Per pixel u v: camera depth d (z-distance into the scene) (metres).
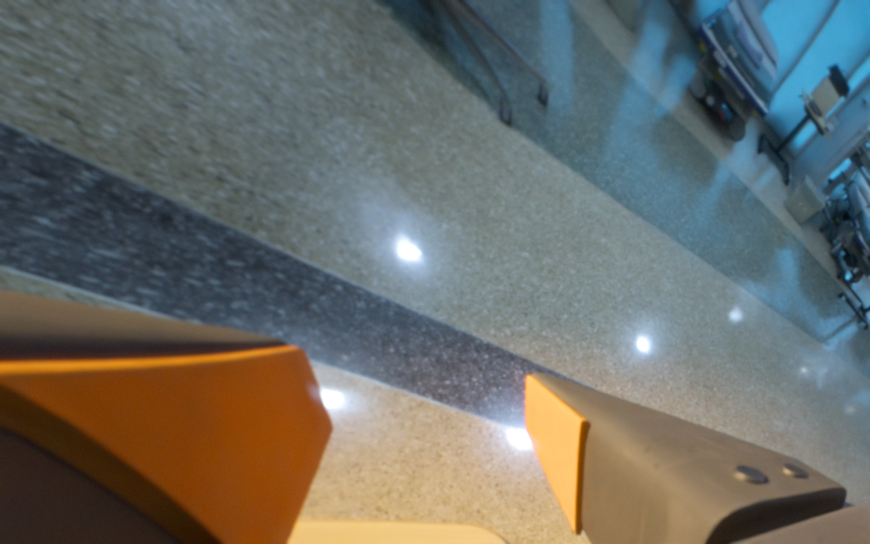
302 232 0.640
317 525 0.175
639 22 2.107
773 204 3.121
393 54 0.870
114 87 0.568
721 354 1.844
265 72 0.685
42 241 0.487
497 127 1.059
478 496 0.831
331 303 0.644
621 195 1.525
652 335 1.485
